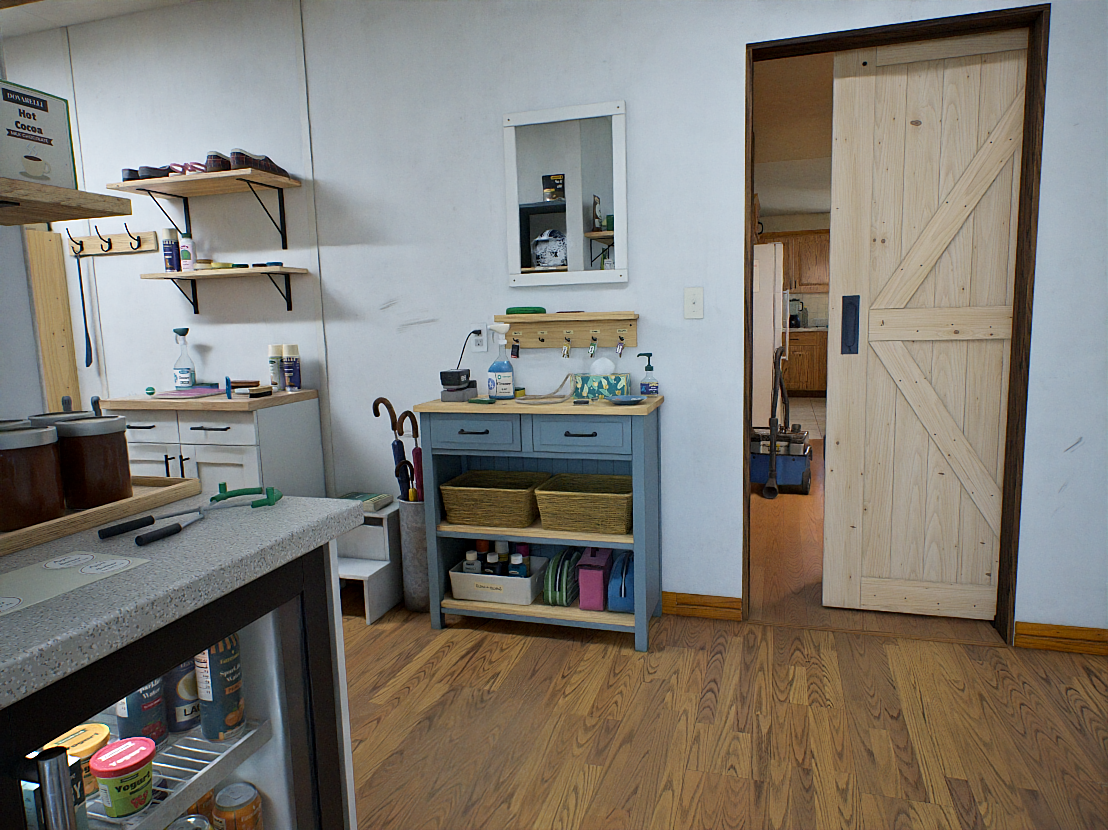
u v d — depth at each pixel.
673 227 2.631
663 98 2.580
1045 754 1.884
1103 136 2.217
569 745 1.984
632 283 2.703
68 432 0.976
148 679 0.757
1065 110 2.236
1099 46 2.189
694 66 2.535
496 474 2.927
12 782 0.623
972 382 2.586
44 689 0.650
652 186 2.633
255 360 3.248
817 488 4.737
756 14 2.454
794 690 2.237
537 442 2.525
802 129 5.182
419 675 2.399
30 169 1.024
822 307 9.865
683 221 2.618
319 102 2.980
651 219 2.650
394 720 2.134
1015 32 2.395
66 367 3.512
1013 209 2.476
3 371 1.167
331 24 2.916
